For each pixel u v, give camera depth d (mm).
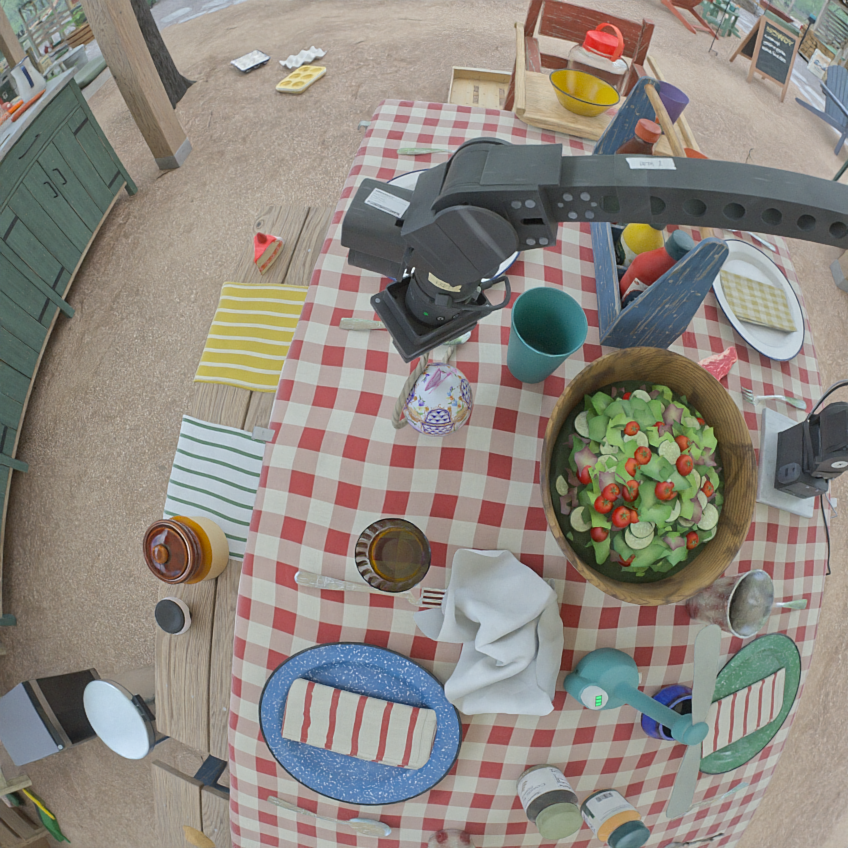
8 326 1088
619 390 527
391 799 407
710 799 380
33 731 602
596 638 498
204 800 603
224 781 965
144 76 1196
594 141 772
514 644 440
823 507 531
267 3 2590
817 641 1074
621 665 431
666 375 523
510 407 594
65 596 1139
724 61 2485
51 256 1259
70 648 1072
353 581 524
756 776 378
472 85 1922
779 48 1856
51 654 1047
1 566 1045
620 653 459
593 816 358
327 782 415
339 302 638
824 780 752
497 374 608
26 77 697
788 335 632
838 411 400
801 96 2580
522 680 463
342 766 436
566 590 520
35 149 925
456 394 482
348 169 1701
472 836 396
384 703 459
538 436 582
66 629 1096
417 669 472
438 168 299
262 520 541
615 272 576
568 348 550
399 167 730
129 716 719
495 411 592
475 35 2173
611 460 473
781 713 409
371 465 569
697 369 490
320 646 476
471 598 481
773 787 835
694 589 408
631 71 982
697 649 267
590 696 395
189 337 1457
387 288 419
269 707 448
